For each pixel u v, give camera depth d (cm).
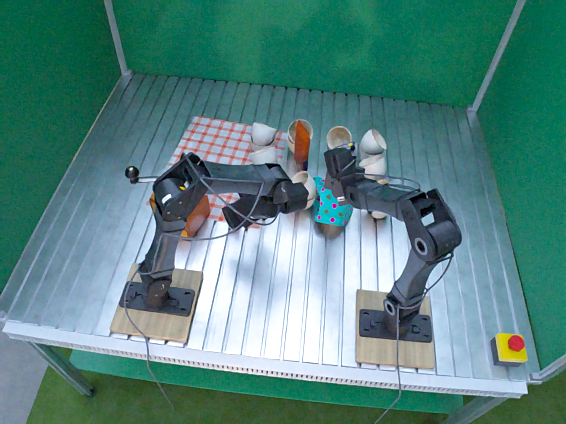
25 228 124.5
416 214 83.7
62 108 137.5
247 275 124.1
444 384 107.6
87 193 139.4
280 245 131.1
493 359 111.4
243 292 120.7
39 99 124.2
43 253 124.5
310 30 159.4
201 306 117.4
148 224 133.6
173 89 175.1
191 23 161.4
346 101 177.7
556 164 115.1
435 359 111.6
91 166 146.8
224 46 167.9
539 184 123.1
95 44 153.5
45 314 114.2
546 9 125.7
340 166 108.3
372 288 123.6
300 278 124.4
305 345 112.2
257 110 171.2
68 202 136.7
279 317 116.7
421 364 108.6
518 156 137.6
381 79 172.5
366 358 109.0
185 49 170.3
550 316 109.9
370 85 175.2
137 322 111.6
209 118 164.8
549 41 123.2
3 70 106.4
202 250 128.5
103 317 113.6
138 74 180.4
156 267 100.6
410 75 169.6
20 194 120.4
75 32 138.8
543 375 105.9
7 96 109.5
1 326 186.0
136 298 114.7
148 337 112.3
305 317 118.4
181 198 87.0
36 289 117.3
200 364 110.2
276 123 165.1
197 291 118.2
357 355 109.4
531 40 134.4
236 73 177.0
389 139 163.0
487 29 151.2
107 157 149.8
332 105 173.7
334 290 122.6
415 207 86.1
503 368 110.3
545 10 126.3
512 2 142.5
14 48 109.4
